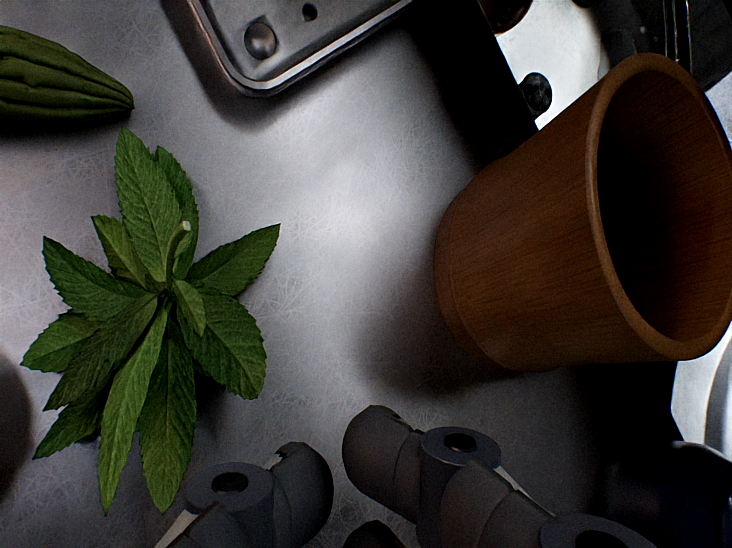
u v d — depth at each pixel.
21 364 0.233
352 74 0.315
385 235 0.306
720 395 0.600
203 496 0.103
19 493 0.241
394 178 0.313
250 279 0.264
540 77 0.593
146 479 0.235
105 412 0.213
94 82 0.254
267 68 0.293
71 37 0.274
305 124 0.302
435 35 0.334
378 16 0.299
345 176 0.305
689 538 0.257
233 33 0.291
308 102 0.305
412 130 0.320
